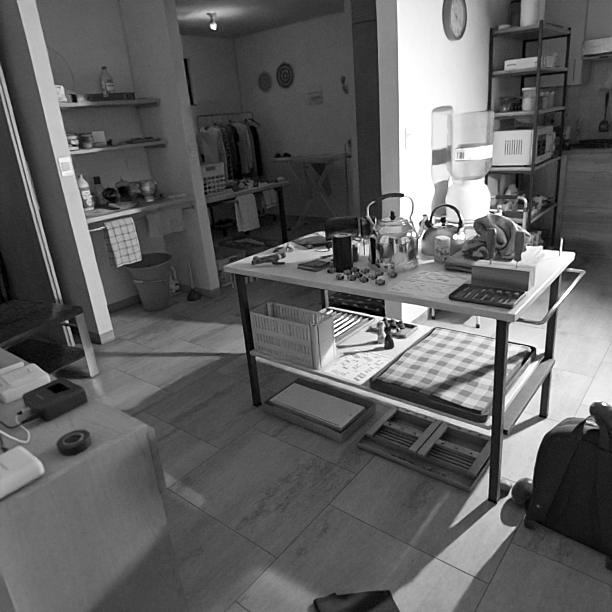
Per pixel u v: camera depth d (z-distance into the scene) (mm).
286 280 2068
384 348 2335
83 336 2934
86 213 3441
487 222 1911
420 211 3062
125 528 1045
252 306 3932
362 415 2317
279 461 2133
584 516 1571
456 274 1894
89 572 992
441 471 1990
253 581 1596
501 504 1808
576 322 3161
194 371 2978
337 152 6252
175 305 4113
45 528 906
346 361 2243
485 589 1497
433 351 2185
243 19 5525
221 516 1870
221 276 4544
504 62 3735
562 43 4139
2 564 855
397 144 2750
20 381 1186
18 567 878
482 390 1860
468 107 3359
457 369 2022
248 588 1573
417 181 2970
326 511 1847
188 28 5740
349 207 6401
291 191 6926
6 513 847
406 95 2716
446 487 1911
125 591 1069
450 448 2056
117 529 1030
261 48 6475
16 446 1010
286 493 1952
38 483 896
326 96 6098
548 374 2186
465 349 2179
